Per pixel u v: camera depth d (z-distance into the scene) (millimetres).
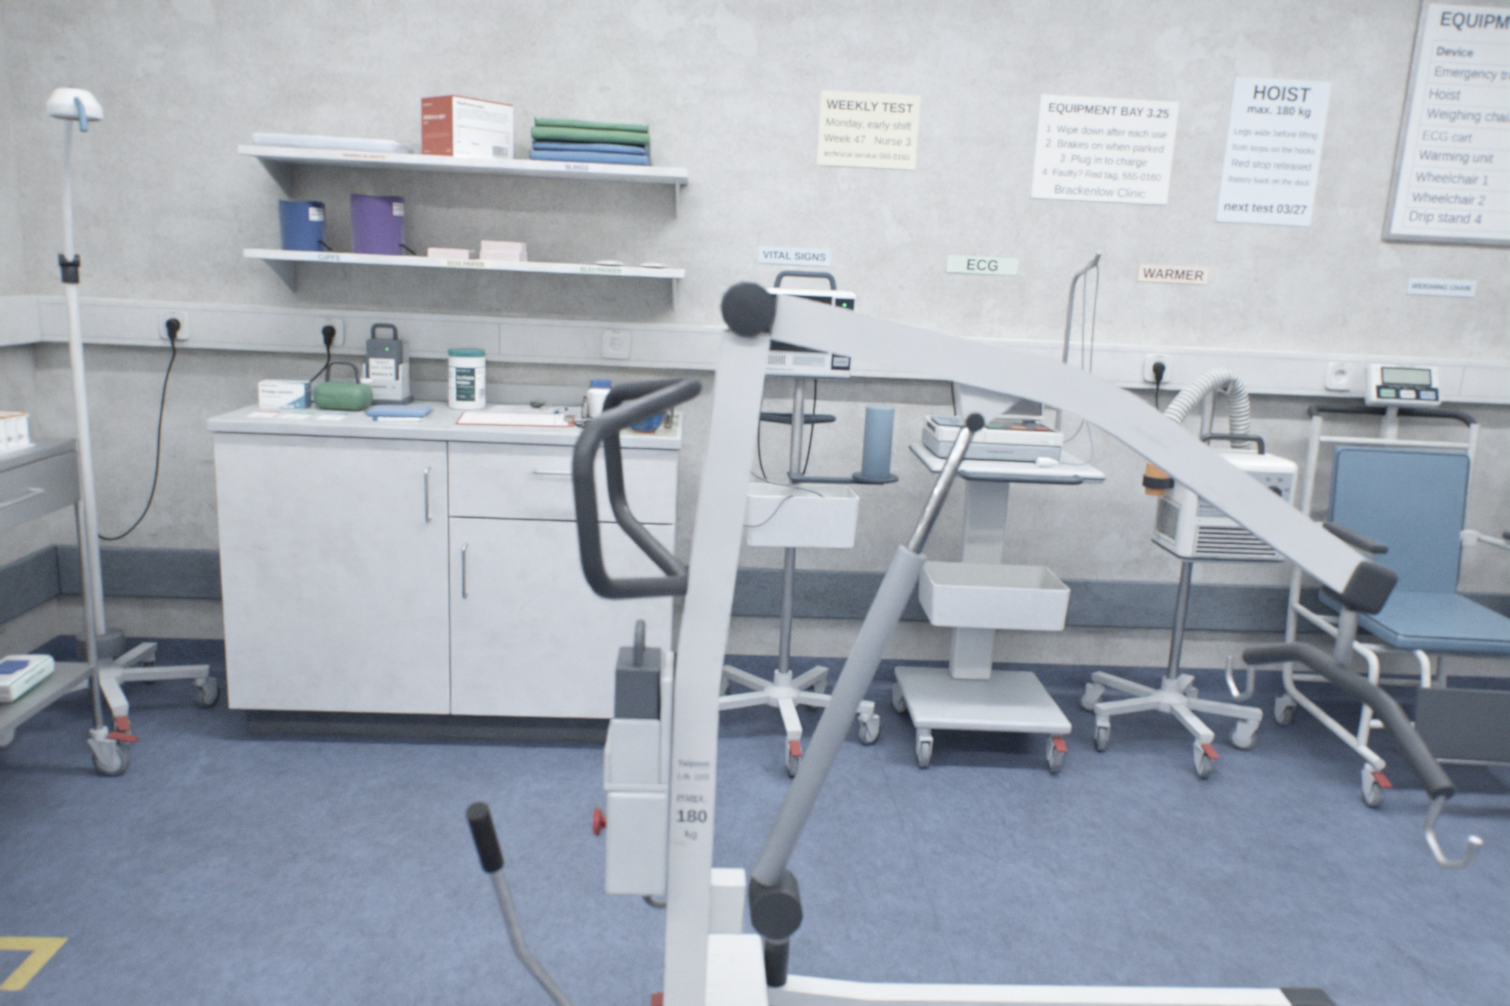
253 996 2045
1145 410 1446
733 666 3668
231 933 2228
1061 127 3340
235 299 3347
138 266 3314
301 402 3111
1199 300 3475
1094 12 3276
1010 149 3350
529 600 3012
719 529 1449
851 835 2729
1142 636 3712
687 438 3499
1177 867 2653
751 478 3536
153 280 3324
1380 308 3506
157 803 2724
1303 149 3385
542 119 3004
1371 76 3350
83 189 3260
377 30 3201
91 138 3231
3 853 2474
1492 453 3626
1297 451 3596
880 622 1498
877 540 3599
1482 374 3503
